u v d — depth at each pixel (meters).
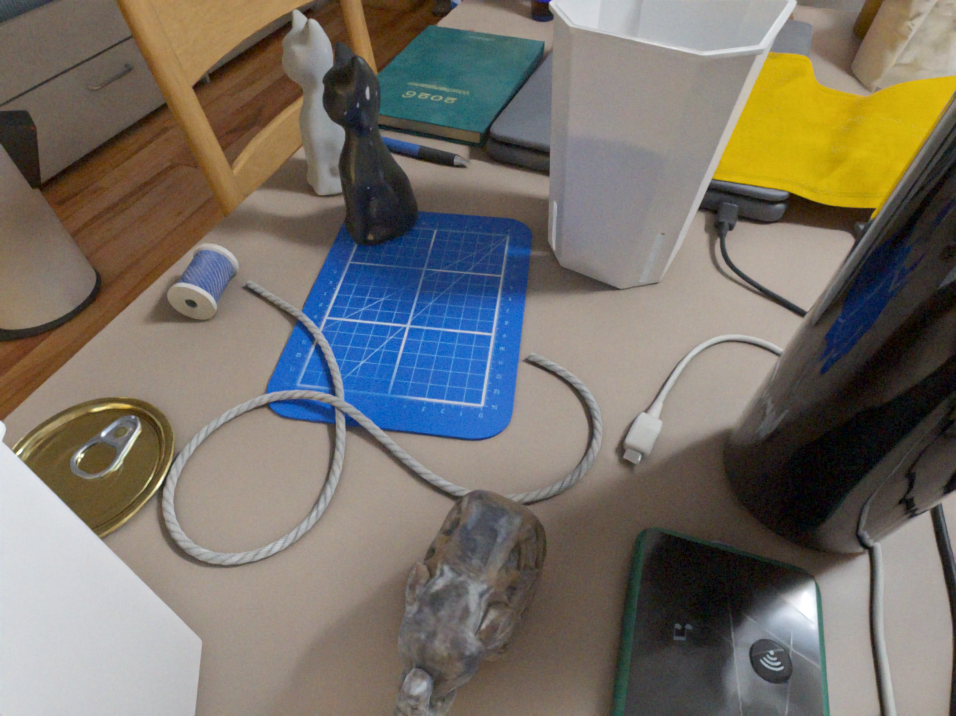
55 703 0.127
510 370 0.304
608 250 0.328
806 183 0.376
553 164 0.322
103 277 1.451
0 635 0.112
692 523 0.250
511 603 0.168
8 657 0.114
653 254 0.364
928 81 0.443
